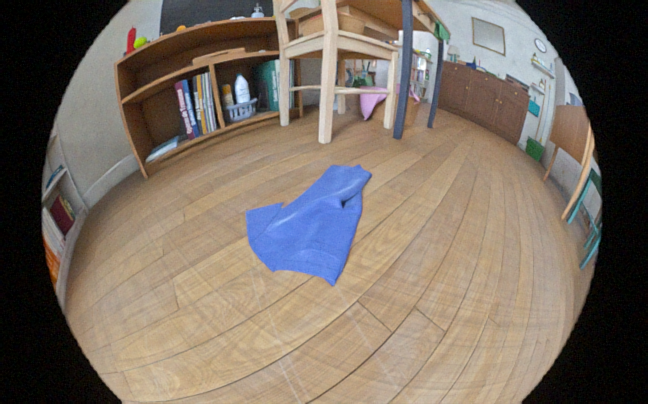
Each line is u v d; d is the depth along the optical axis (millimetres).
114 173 543
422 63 1861
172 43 334
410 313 203
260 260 283
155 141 710
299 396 122
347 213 359
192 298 215
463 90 1558
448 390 90
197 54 586
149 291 201
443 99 1904
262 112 916
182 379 99
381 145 649
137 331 126
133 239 291
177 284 228
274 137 740
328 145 642
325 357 167
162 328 155
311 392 127
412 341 170
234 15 470
